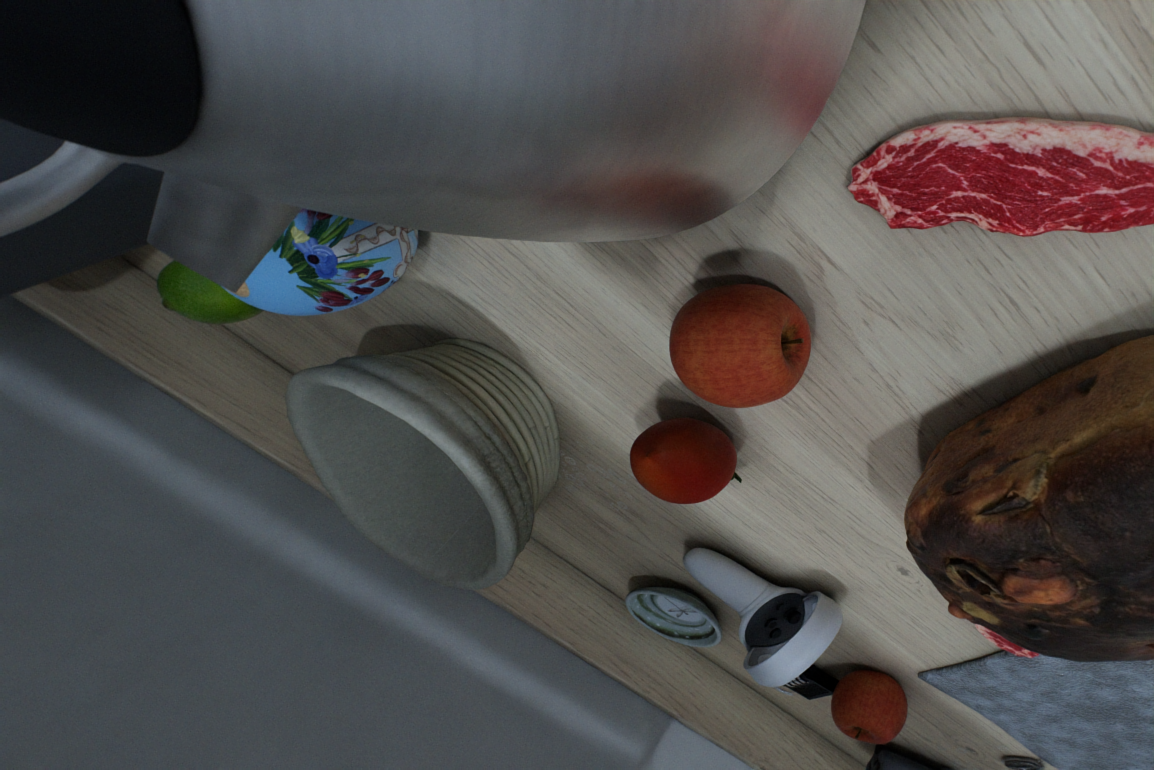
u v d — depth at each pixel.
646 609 0.570
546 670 0.548
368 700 0.460
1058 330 0.251
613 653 0.575
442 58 0.112
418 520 0.482
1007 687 0.457
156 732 0.386
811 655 0.400
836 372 0.307
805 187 0.245
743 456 0.381
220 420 0.465
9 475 0.396
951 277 0.251
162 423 0.456
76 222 0.346
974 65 0.197
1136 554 0.199
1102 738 0.463
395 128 0.120
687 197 0.195
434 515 0.489
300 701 0.435
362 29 0.103
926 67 0.202
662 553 0.508
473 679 0.509
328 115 0.113
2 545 0.381
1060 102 0.196
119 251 0.391
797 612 0.461
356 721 0.450
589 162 0.153
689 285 0.301
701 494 0.330
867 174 0.225
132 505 0.426
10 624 0.369
